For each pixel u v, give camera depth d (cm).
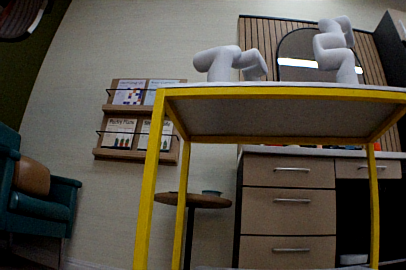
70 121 182.9
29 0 94.0
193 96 80.7
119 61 198.9
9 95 168.6
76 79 196.3
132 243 150.2
